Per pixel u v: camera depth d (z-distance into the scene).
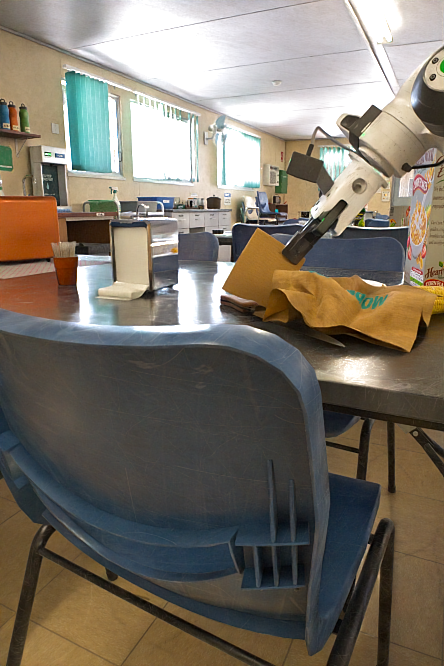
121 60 4.450
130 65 4.612
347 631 0.520
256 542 0.384
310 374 0.309
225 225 6.451
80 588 1.122
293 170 0.650
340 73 4.887
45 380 0.424
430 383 0.444
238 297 0.790
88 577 0.639
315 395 0.314
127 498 0.450
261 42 3.976
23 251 1.394
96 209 4.408
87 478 0.471
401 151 0.616
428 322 0.660
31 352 0.414
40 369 0.419
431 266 0.900
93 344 0.324
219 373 0.332
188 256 1.615
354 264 1.349
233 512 0.402
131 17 3.432
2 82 3.630
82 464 0.463
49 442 0.482
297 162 0.646
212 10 3.318
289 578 0.406
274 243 0.719
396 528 1.335
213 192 7.118
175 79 5.135
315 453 0.324
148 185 5.579
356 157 0.641
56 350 0.391
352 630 0.522
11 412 0.522
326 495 0.363
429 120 0.513
